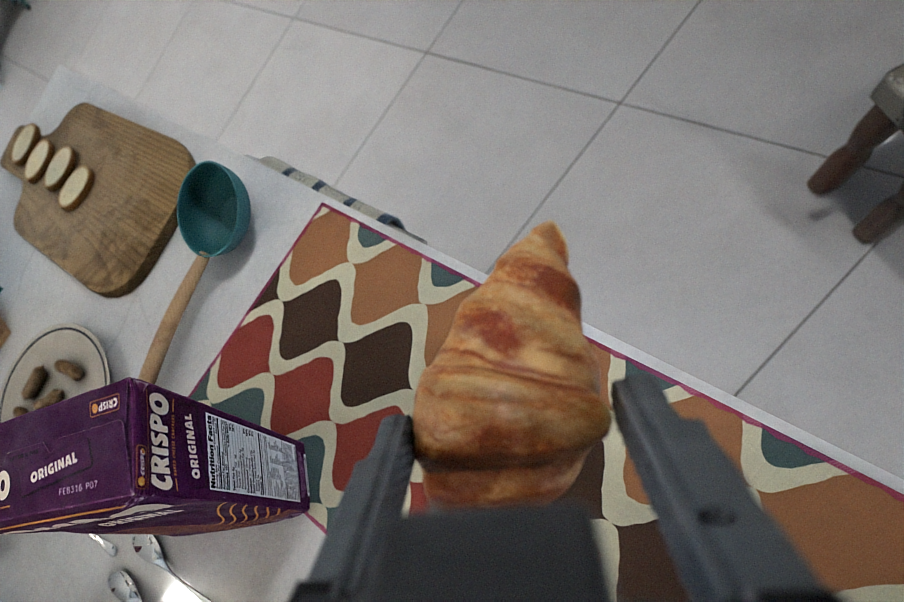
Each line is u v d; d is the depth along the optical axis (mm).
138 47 2161
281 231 476
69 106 690
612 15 1236
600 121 1208
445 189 1371
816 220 985
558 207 1222
